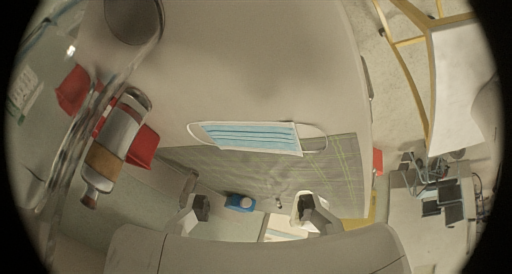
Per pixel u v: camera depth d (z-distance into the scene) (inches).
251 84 6.13
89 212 12.23
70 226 9.42
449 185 33.97
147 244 3.27
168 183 21.54
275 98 6.40
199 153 13.40
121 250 2.87
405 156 53.60
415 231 48.96
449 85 6.51
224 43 4.93
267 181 14.52
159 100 8.61
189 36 4.91
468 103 6.16
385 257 2.70
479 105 4.99
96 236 11.97
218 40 4.87
